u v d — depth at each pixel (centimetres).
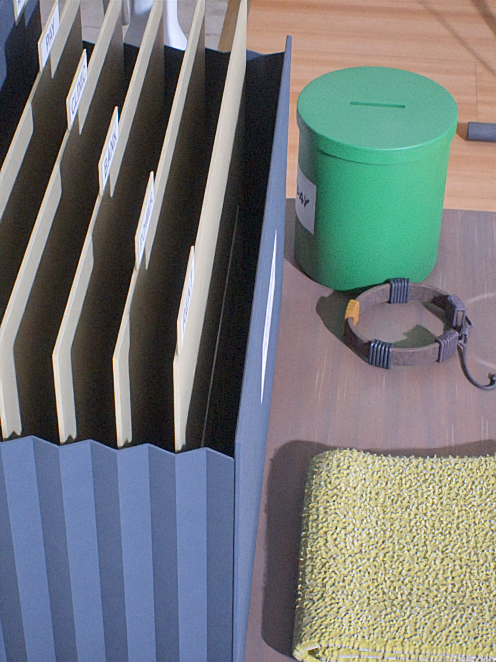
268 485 76.8
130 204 69.6
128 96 67.3
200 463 55.5
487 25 239.8
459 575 69.9
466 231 94.8
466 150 210.3
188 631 61.5
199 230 59.2
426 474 75.0
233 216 76.9
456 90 223.4
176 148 67.7
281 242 82.4
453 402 82.0
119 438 55.4
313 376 83.6
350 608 67.8
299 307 88.4
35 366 60.4
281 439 79.5
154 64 75.1
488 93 222.9
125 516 57.2
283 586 71.5
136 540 58.3
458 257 92.6
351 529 71.7
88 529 58.3
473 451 79.0
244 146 82.9
